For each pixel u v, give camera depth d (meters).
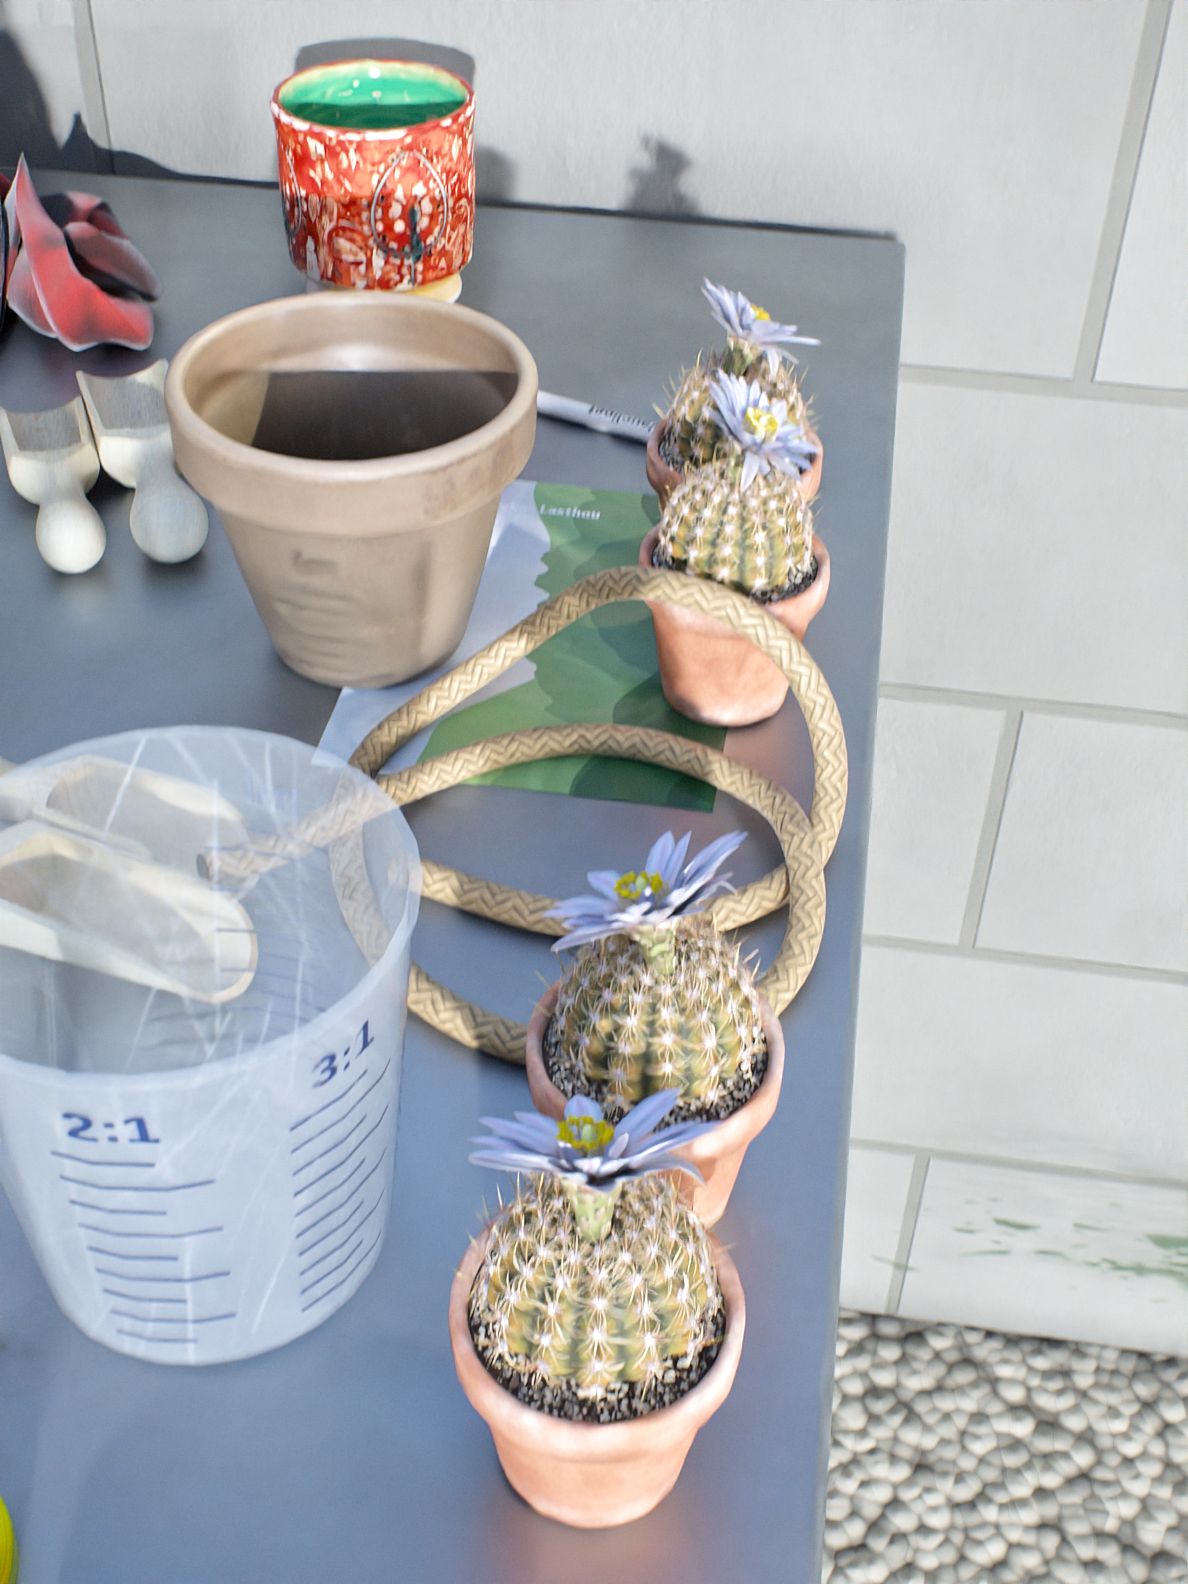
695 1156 0.418
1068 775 1.110
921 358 0.957
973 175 0.894
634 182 0.921
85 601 0.655
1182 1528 1.342
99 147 0.952
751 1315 0.440
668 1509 0.403
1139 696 1.067
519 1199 0.376
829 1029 0.509
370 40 0.897
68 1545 0.394
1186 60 0.847
